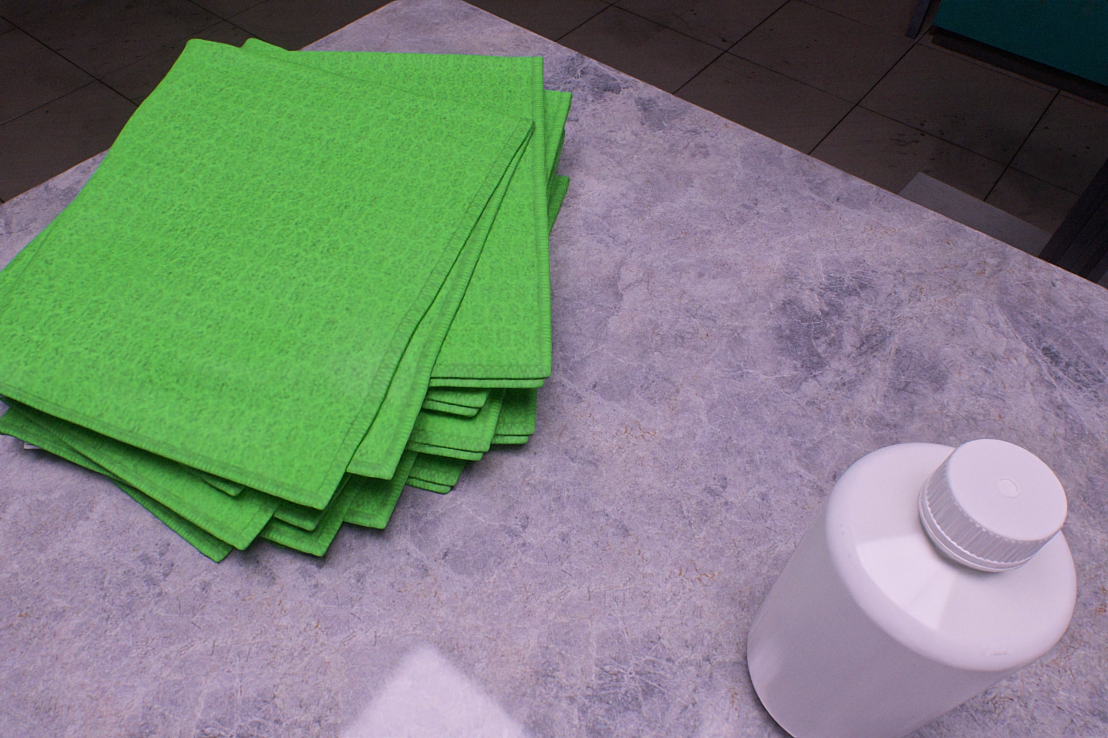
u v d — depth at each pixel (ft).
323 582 1.166
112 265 1.216
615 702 1.069
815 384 1.417
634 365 1.436
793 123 6.387
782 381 1.420
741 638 1.127
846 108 6.534
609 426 1.351
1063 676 1.103
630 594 1.164
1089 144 6.289
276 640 1.112
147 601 1.143
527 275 1.271
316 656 1.099
